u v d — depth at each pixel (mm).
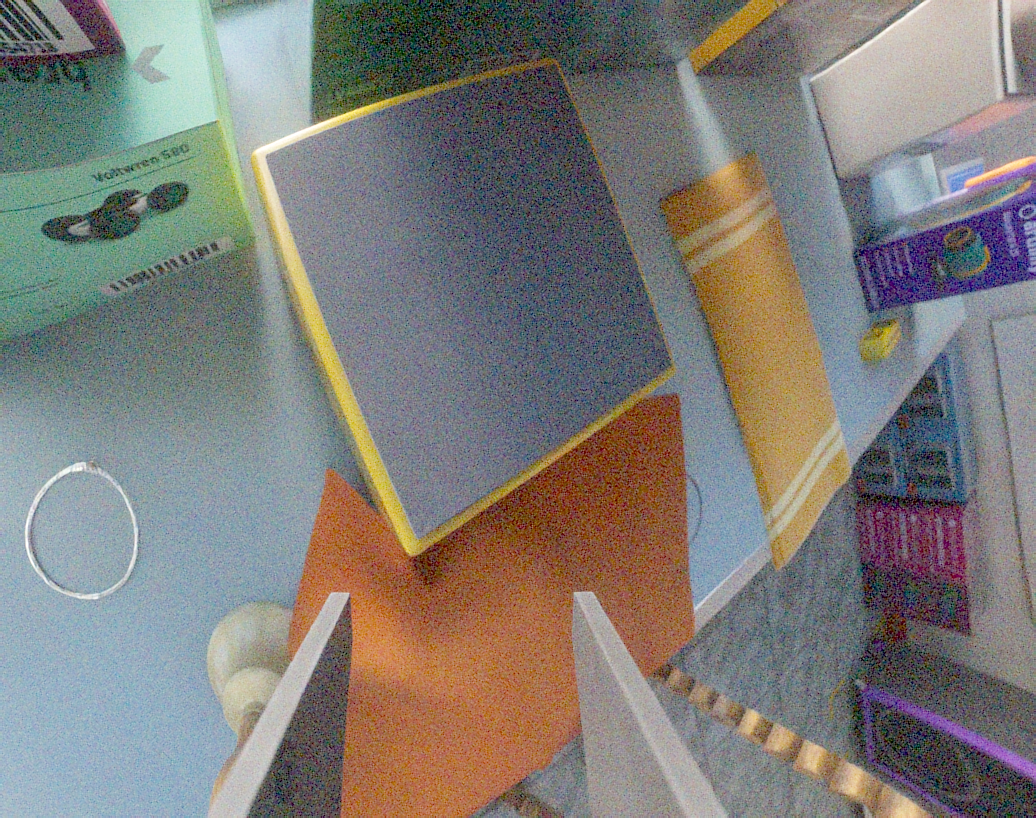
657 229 414
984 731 1059
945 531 1153
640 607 377
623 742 68
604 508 378
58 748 222
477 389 196
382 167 182
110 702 234
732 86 472
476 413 196
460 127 196
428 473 187
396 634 274
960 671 1215
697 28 364
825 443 505
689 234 420
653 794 55
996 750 1018
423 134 189
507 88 205
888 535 1350
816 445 497
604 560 360
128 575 244
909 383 626
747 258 456
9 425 218
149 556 251
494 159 202
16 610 217
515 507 310
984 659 1267
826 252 530
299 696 64
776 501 460
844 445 518
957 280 443
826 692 1402
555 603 276
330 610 92
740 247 452
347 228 177
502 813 913
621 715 70
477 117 199
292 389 293
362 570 306
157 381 257
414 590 314
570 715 277
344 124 176
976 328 1059
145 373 254
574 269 216
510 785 288
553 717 272
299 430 294
